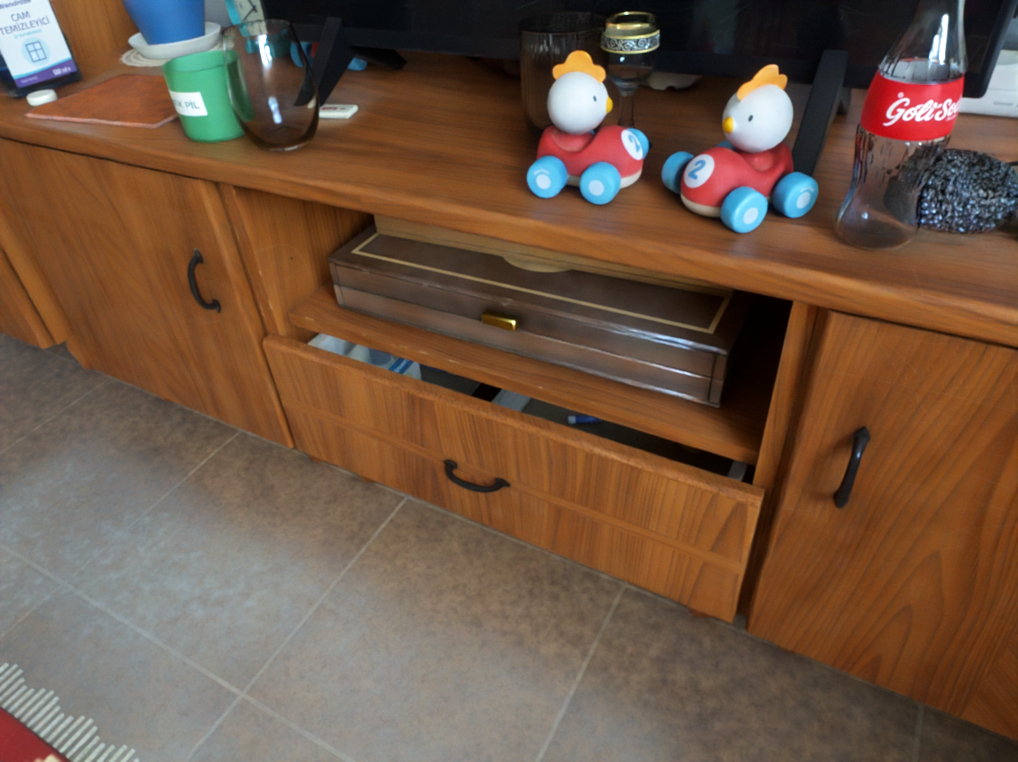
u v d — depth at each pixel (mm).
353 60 883
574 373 747
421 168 647
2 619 933
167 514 1054
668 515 690
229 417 1031
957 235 491
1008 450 485
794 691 787
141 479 1115
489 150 669
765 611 701
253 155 701
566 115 553
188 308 912
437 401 767
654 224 534
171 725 807
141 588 955
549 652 843
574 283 753
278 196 819
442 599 909
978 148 597
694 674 810
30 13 877
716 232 518
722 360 655
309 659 858
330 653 862
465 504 856
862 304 461
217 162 699
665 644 840
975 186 482
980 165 492
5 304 1200
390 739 777
